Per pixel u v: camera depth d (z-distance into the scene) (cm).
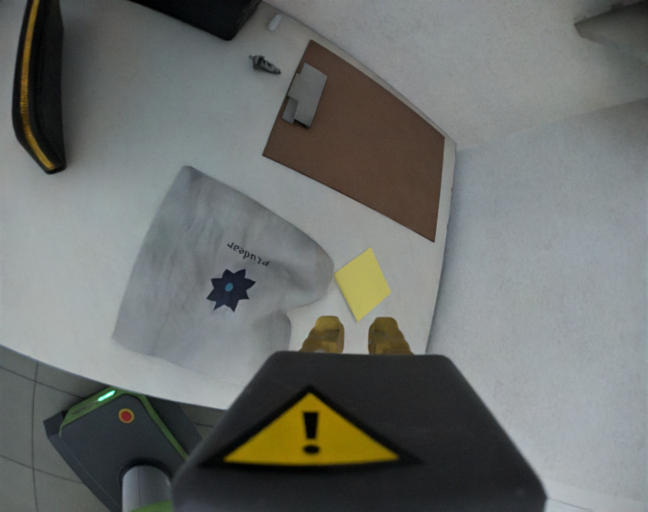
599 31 19.7
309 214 37.3
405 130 47.9
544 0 22.2
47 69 14.2
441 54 38.0
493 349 41.0
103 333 23.8
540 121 42.9
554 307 35.0
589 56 26.1
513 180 46.8
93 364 22.8
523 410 33.4
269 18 34.8
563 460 25.6
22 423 62.0
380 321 18.5
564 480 24.1
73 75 21.2
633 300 25.3
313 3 34.2
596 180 33.2
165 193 27.9
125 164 25.5
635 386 21.8
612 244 29.6
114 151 24.8
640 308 24.2
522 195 44.5
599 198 32.4
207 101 30.4
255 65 33.2
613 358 25.6
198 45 29.4
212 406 29.3
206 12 26.1
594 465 21.9
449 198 54.0
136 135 26.0
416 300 47.2
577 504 24.6
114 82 24.2
